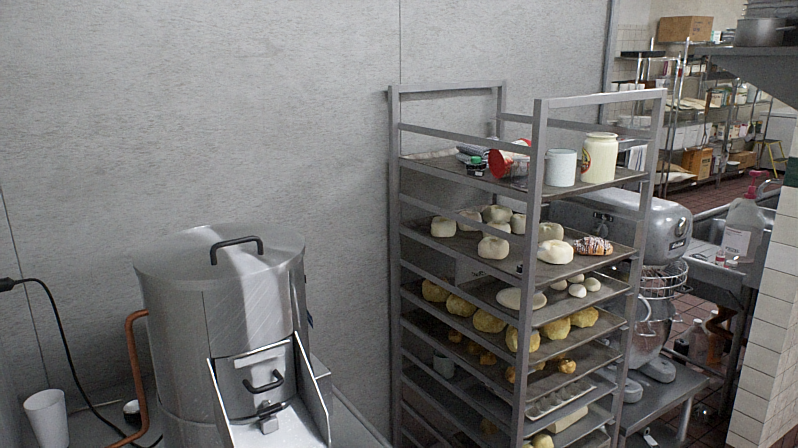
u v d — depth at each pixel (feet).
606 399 7.099
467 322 5.942
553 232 5.881
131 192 4.838
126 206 4.845
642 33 20.119
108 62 4.484
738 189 23.142
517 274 5.161
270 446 3.424
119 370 5.184
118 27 4.460
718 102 22.020
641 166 17.405
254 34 5.077
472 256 5.412
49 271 4.639
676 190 23.091
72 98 4.410
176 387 3.457
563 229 6.262
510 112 7.153
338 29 5.525
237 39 5.004
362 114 5.932
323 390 4.155
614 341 7.023
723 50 6.944
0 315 4.524
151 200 4.949
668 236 6.419
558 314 5.241
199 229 3.999
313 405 3.579
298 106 5.500
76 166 4.549
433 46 6.217
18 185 4.358
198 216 5.224
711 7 22.156
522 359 4.918
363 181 6.161
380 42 5.828
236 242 3.351
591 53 7.733
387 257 6.635
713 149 23.395
